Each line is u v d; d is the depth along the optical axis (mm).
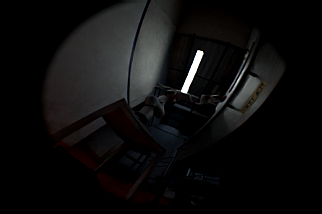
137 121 293
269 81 90
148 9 490
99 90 750
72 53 298
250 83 159
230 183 250
